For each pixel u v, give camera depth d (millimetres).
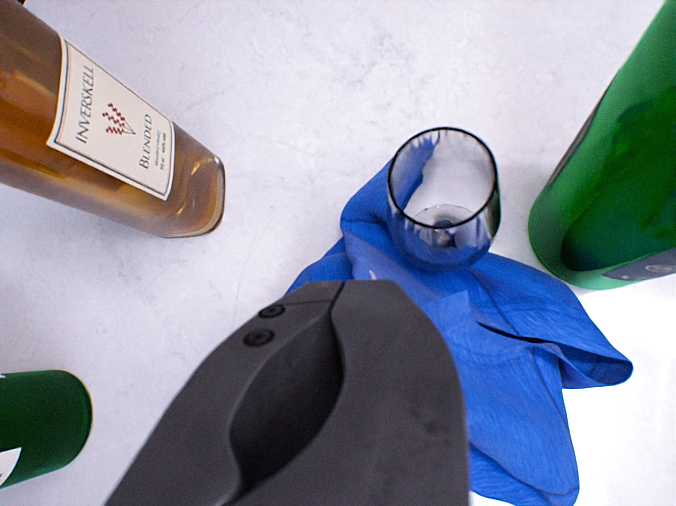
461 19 308
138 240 348
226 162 339
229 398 92
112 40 390
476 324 199
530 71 290
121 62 383
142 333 333
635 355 248
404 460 73
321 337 121
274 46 345
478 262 229
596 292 259
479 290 248
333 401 133
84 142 203
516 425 199
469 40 304
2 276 378
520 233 275
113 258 351
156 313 333
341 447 78
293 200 319
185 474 78
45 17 417
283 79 338
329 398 131
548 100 284
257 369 99
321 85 328
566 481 210
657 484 236
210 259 329
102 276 351
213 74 356
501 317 240
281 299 133
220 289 322
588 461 246
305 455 77
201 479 77
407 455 74
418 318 110
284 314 123
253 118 339
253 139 336
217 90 352
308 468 75
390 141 307
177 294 331
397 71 314
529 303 233
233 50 354
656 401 242
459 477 69
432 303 173
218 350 109
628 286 255
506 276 228
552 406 225
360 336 106
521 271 229
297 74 335
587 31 285
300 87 333
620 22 280
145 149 243
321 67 331
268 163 329
